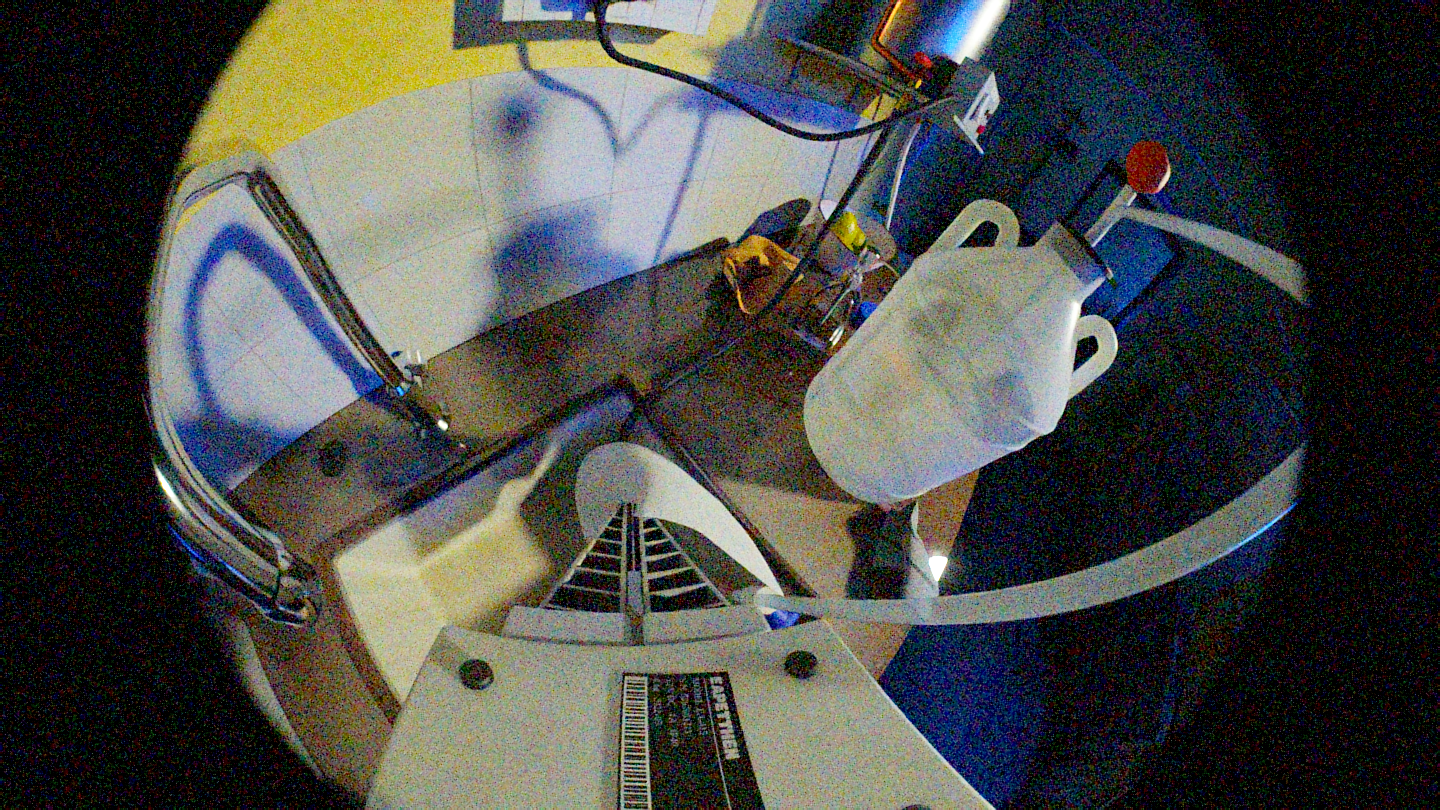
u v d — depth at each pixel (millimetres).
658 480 169
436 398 291
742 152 436
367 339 158
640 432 447
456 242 249
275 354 123
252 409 105
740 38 273
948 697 820
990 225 2262
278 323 117
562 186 296
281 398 142
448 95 145
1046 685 813
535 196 282
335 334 184
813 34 312
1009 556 1363
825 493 376
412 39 89
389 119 120
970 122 261
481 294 317
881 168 815
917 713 770
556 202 306
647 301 469
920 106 217
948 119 257
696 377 419
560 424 359
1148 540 929
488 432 296
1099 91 912
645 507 128
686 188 426
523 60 170
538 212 299
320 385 188
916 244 2046
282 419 149
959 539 1357
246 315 79
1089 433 2072
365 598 174
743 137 411
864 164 323
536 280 367
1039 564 1374
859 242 620
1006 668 915
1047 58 1096
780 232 705
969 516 1460
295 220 66
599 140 282
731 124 377
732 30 258
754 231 641
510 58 161
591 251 399
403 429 256
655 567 95
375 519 199
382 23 60
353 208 141
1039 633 1060
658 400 385
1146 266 2374
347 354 207
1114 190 2394
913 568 297
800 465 390
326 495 172
